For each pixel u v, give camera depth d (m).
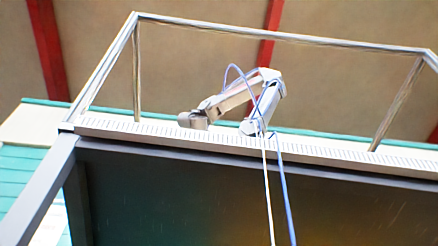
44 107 2.832
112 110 2.850
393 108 1.838
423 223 1.084
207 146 0.924
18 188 2.230
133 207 1.113
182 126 1.298
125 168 1.012
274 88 1.196
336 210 1.073
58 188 0.840
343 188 0.946
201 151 0.945
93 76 1.154
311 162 0.939
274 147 0.937
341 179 0.928
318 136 2.894
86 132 0.915
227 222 1.135
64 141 0.912
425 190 0.935
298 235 1.155
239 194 1.054
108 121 0.935
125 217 1.144
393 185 0.933
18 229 0.705
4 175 2.301
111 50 1.312
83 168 1.001
